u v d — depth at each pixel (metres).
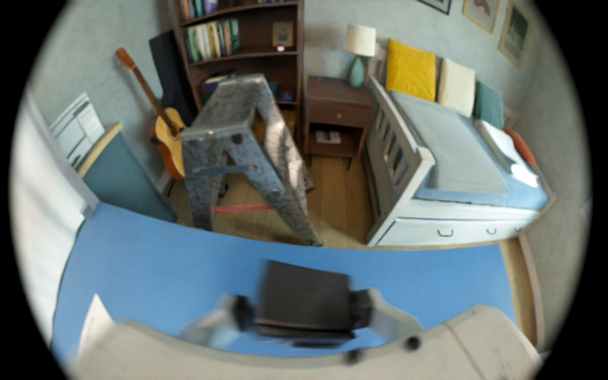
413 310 0.232
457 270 0.264
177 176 1.049
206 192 0.586
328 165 1.447
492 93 0.850
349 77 1.040
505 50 0.583
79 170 0.299
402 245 1.025
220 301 0.246
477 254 0.277
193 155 0.462
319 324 0.077
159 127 0.854
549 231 0.505
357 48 0.848
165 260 0.276
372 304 0.082
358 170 1.421
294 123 1.502
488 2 0.383
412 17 0.788
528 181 0.581
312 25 0.986
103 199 0.432
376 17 0.866
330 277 0.100
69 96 0.305
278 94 1.248
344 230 1.101
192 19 0.712
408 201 0.722
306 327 0.074
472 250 0.285
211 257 0.291
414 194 0.722
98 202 0.341
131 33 0.574
